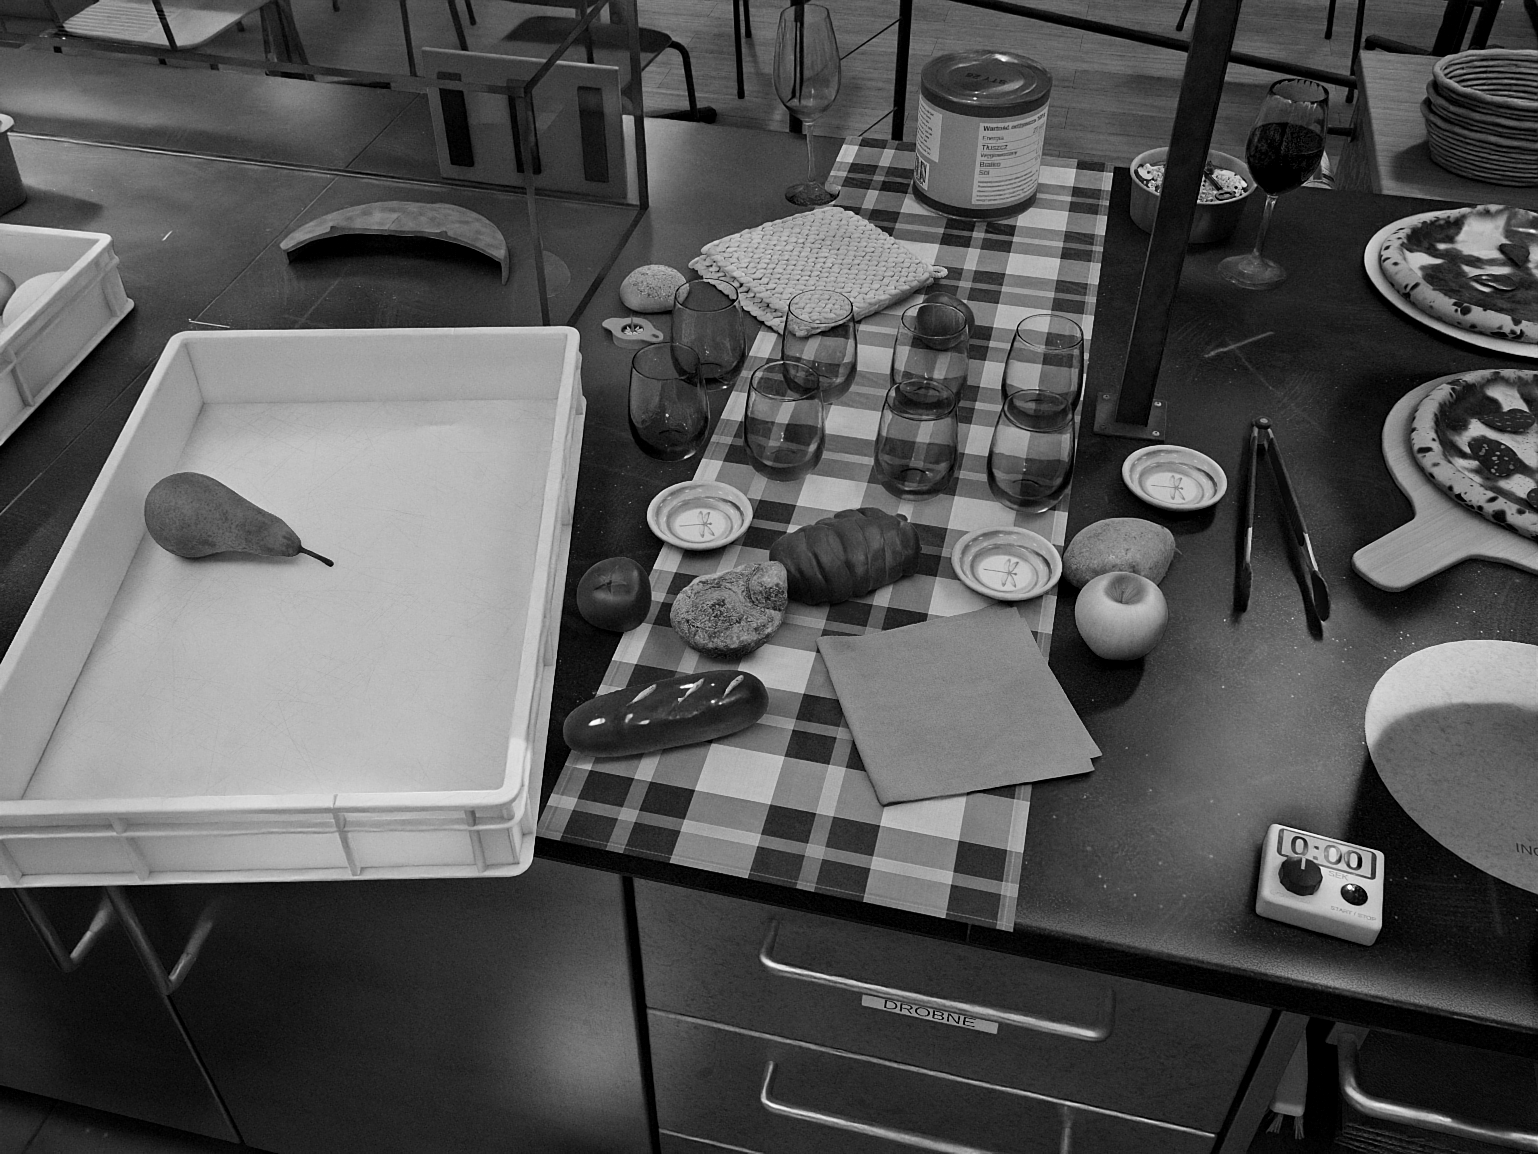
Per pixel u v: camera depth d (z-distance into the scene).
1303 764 1.114
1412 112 2.032
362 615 1.222
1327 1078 1.306
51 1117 1.868
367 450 1.395
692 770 1.108
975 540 1.284
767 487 1.369
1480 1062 1.278
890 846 1.054
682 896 1.129
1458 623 1.231
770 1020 1.221
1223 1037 1.080
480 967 1.279
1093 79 4.290
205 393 1.445
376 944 1.297
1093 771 1.109
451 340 1.410
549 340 1.412
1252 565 1.287
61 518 1.338
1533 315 1.574
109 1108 1.710
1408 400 1.461
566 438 1.282
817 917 1.104
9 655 1.075
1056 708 1.151
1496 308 1.585
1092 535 1.255
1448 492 1.337
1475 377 1.450
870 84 4.267
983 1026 1.148
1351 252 1.701
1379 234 1.717
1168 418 1.454
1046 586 1.229
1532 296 1.605
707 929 1.152
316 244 1.716
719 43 4.498
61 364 1.498
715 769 1.109
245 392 1.445
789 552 1.236
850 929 1.104
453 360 1.425
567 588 1.265
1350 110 4.125
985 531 1.286
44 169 1.863
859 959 1.128
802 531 1.252
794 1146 1.361
